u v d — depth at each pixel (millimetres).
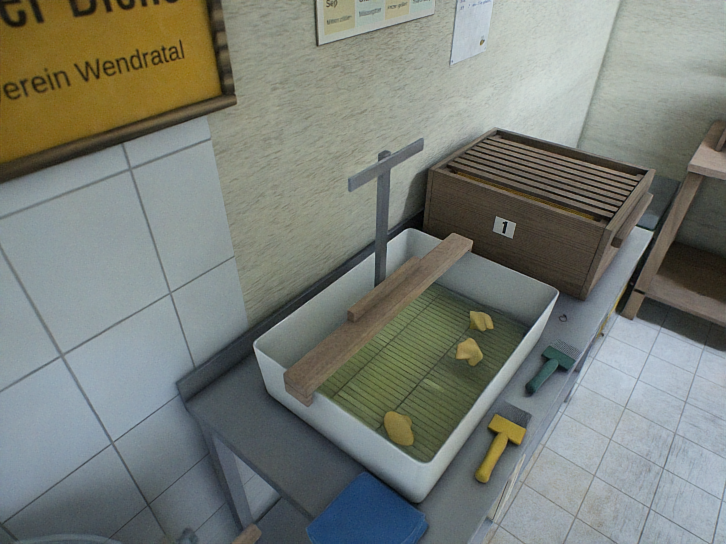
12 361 702
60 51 583
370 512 815
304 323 1061
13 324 682
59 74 592
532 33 1682
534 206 1231
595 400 2087
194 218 858
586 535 1644
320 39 914
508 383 1059
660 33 2310
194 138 792
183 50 704
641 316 2507
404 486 826
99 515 967
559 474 1818
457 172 1412
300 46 890
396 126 1246
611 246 1251
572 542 1626
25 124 585
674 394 2113
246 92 837
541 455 1880
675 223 2117
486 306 1206
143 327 866
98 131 656
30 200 635
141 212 770
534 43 1731
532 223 1258
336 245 1250
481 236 1385
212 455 1131
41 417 776
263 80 855
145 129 695
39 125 597
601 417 2019
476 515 832
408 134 1308
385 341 1109
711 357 2284
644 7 2301
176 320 921
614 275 1363
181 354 968
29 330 703
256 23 797
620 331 2420
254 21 792
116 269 776
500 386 981
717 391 2126
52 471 835
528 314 1161
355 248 1329
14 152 587
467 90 1473
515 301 1169
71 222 689
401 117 1248
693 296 2329
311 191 1083
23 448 772
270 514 1500
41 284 691
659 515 1697
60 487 862
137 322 851
